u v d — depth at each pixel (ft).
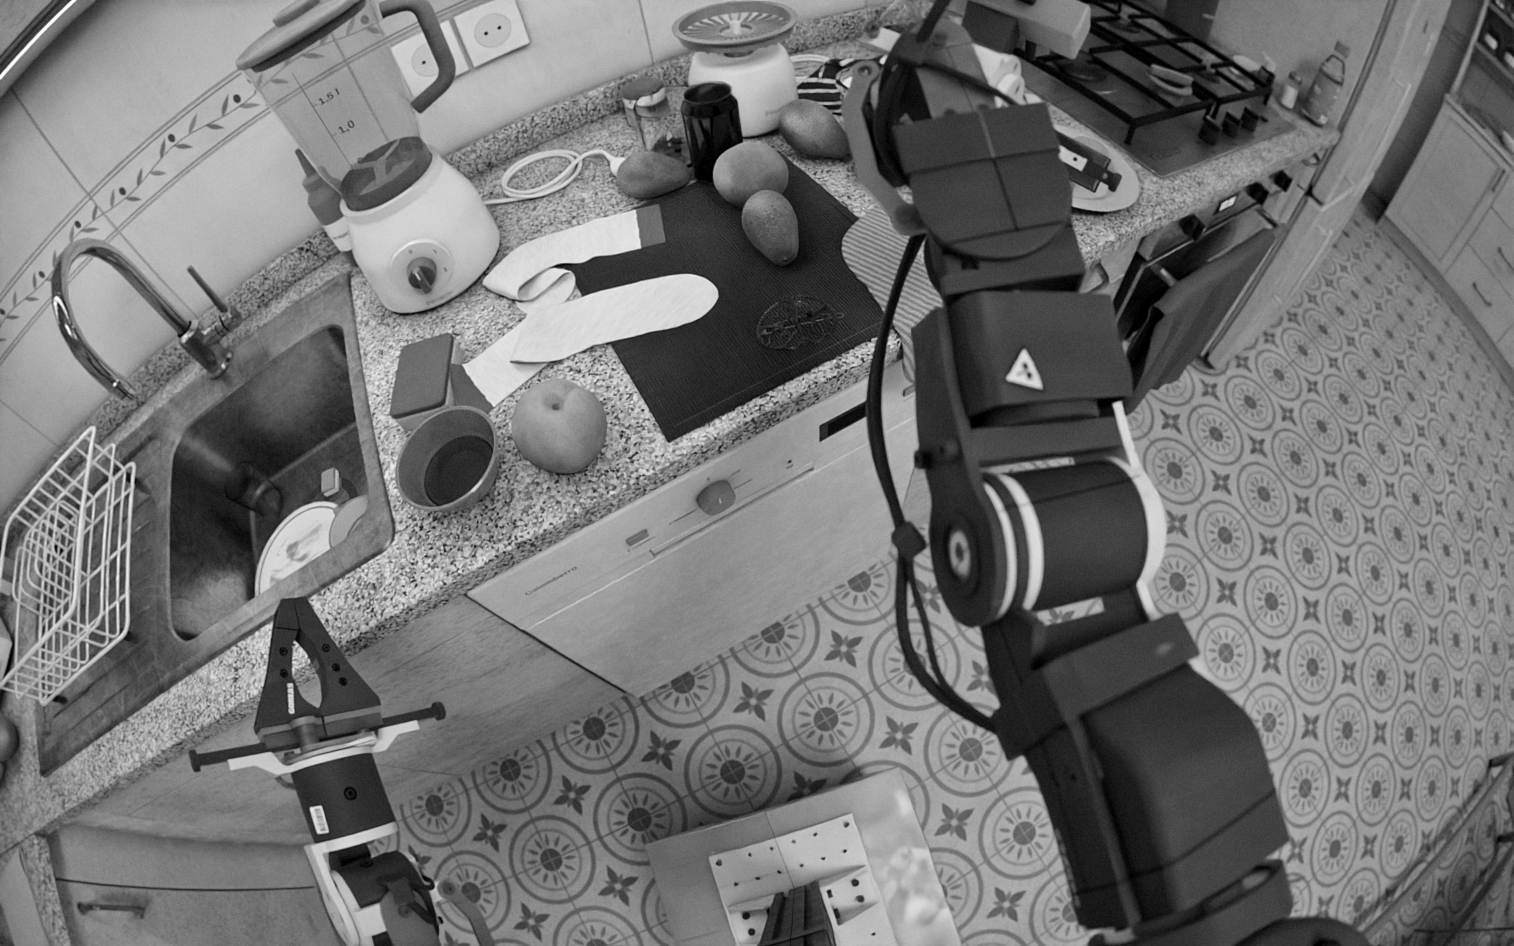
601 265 2.183
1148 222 2.064
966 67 0.706
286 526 2.468
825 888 2.163
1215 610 4.049
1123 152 2.279
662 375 1.913
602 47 2.460
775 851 2.446
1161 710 0.537
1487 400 4.278
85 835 1.721
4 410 1.746
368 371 2.125
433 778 3.503
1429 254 5.050
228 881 2.607
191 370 2.379
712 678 4.387
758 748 4.125
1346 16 1.823
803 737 4.124
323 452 2.701
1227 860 0.405
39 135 1.133
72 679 1.591
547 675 2.984
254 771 2.244
